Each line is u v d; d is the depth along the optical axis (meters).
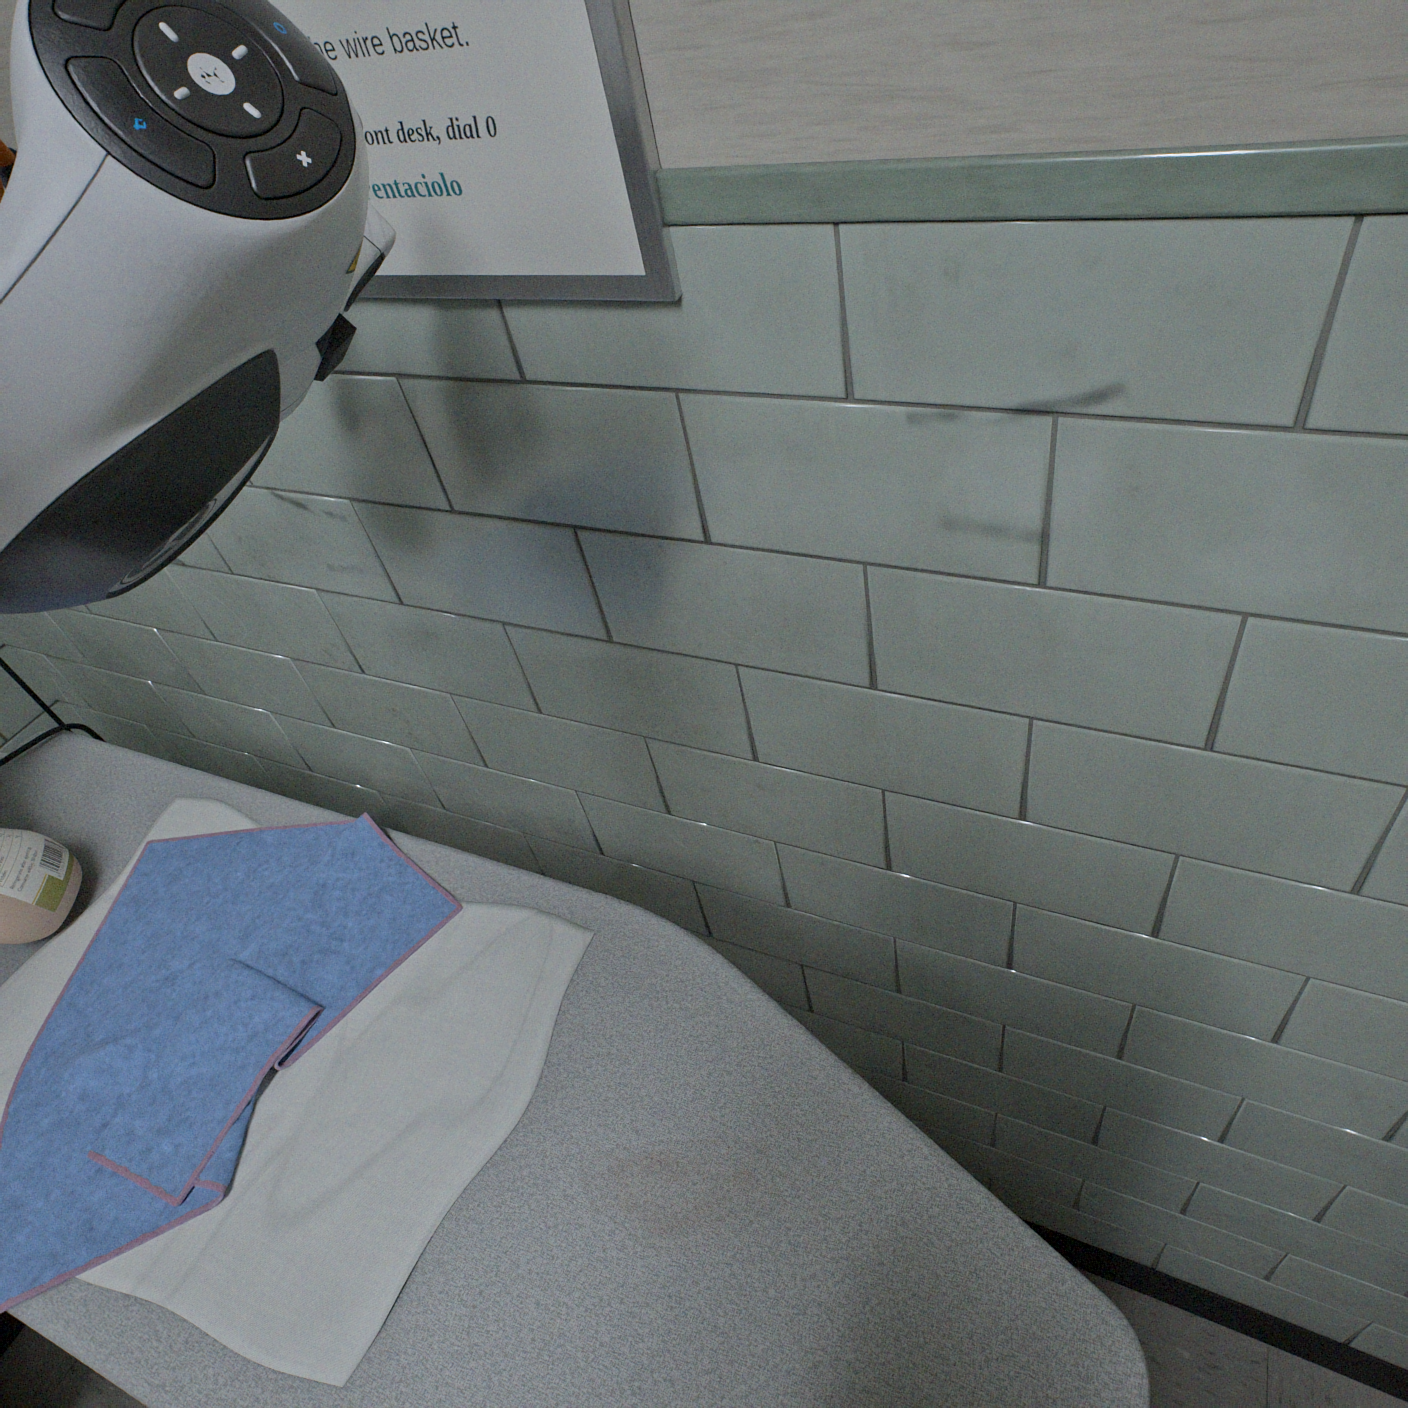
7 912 0.723
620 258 0.459
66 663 1.169
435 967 0.693
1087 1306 0.486
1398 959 0.598
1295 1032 0.696
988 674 0.567
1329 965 0.629
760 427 0.507
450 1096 0.620
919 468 0.486
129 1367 0.536
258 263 0.240
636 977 0.662
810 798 0.732
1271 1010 0.689
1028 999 0.815
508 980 0.676
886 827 0.723
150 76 0.218
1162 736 0.547
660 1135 0.581
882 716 0.632
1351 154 0.324
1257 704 0.504
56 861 0.769
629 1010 0.645
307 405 0.641
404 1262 0.550
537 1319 0.520
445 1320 0.527
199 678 1.038
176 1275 0.566
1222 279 0.369
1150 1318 1.196
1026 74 0.351
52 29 0.210
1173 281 0.377
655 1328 0.508
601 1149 0.581
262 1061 0.641
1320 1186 0.842
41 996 0.729
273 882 0.771
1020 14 0.339
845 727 0.655
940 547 0.516
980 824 0.671
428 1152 0.595
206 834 0.824
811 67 0.378
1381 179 0.326
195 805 0.854
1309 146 0.328
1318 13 0.309
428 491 0.655
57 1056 0.686
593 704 0.760
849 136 0.390
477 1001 0.667
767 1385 0.483
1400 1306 0.946
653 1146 0.577
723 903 0.915
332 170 0.244
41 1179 0.621
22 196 0.217
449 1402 0.499
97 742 0.946
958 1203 0.529
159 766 0.903
